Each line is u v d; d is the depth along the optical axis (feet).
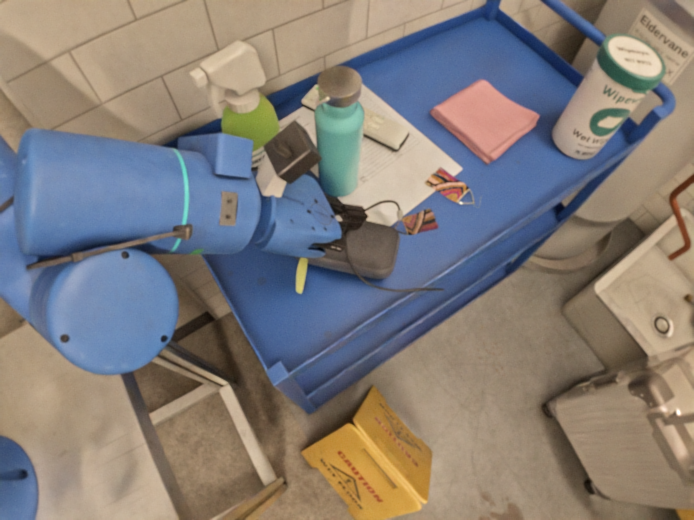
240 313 1.946
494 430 4.342
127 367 0.976
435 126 2.454
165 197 1.042
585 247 4.836
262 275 2.029
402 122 2.458
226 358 4.623
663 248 5.102
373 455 2.507
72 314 0.885
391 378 4.563
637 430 2.991
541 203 2.238
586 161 2.373
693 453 2.589
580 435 3.819
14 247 1.067
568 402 3.837
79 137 0.946
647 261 5.086
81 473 1.511
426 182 2.271
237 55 1.476
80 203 0.898
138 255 1.007
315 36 2.342
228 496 4.026
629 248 5.309
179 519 1.471
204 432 4.285
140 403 1.750
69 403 1.624
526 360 4.667
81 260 0.912
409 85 2.595
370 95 2.548
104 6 1.546
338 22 2.351
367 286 2.014
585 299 4.374
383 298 1.990
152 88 2.002
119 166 0.966
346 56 2.619
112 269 0.953
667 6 2.309
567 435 4.054
